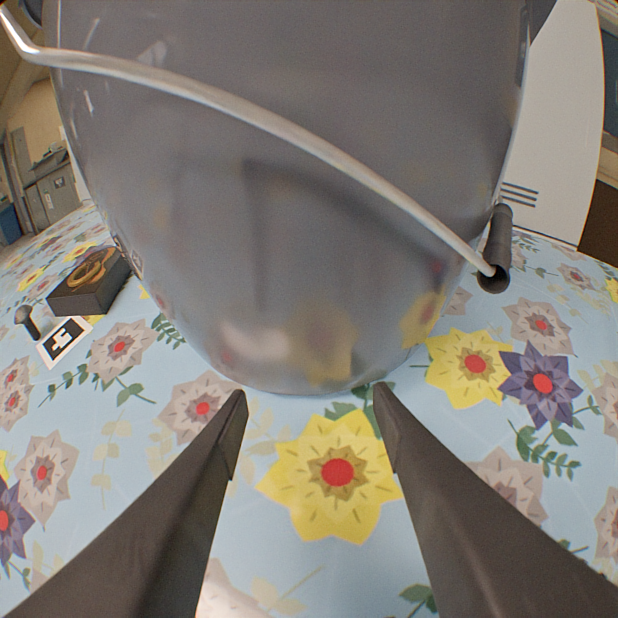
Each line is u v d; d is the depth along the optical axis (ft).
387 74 0.168
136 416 0.572
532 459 0.420
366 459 0.490
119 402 0.600
